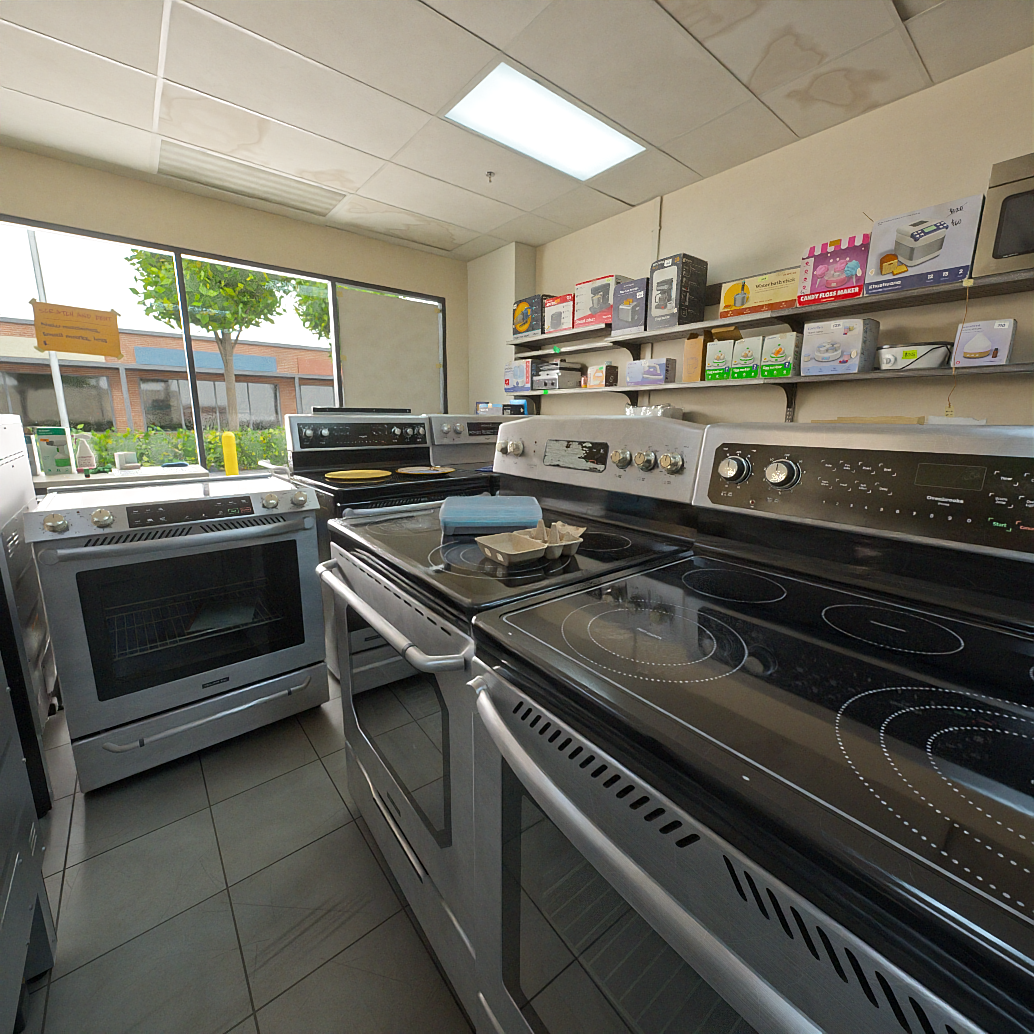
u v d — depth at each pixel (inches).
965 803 13.64
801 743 16.12
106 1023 36.72
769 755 15.53
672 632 24.41
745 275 124.34
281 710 69.80
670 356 143.94
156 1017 37.11
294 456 88.59
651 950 31.96
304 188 137.29
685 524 41.87
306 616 70.09
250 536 61.53
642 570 34.17
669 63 87.64
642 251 147.16
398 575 35.81
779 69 88.98
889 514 28.38
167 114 103.45
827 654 22.22
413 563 35.42
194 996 38.46
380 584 40.11
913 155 96.35
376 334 183.07
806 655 22.12
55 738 69.00
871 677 20.27
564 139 112.32
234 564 81.82
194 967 40.48
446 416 108.35
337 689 81.80
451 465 107.75
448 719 32.58
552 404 186.05
